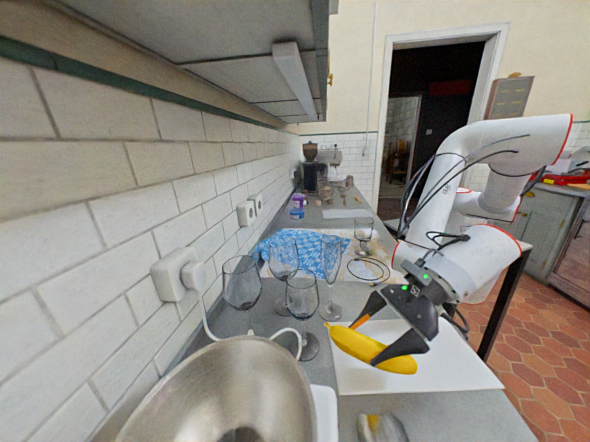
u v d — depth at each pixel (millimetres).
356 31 1922
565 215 1590
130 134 308
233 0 222
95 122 261
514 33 1784
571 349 1252
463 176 2247
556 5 1692
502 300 894
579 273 1525
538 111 1951
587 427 918
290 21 264
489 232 337
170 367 376
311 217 1198
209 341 455
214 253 545
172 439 231
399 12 1835
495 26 1775
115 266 287
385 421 308
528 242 1886
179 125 411
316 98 712
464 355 401
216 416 264
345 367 388
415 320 310
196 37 293
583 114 1915
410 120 6114
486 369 375
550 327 1400
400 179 6562
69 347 235
